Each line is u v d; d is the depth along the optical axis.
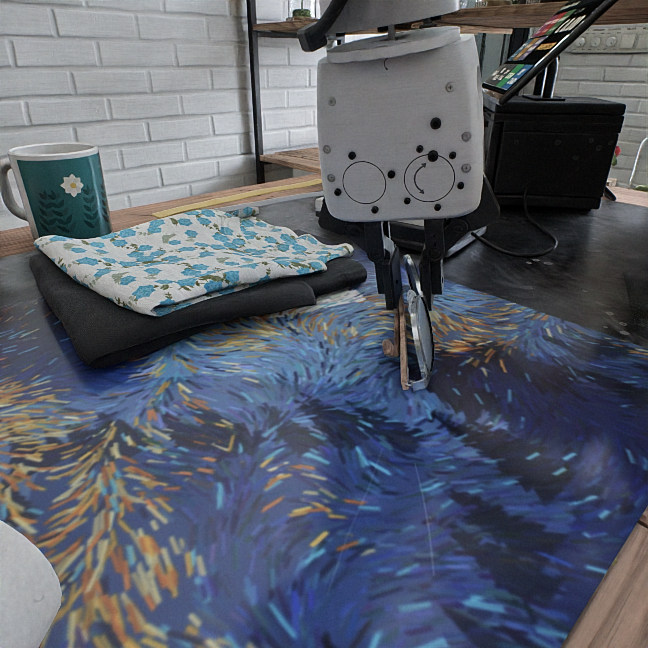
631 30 2.244
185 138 1.478
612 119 0.602
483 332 0.362
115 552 0.199
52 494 0.225
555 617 0.177
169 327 0.326
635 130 2.364
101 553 0.198
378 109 0.281
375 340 0.351
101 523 0.211
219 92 1.502
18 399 0.288
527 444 0.256
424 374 0.296
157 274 0.363
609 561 0.197
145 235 0.460
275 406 0.283
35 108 1.194
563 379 0.309
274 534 0.207
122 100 1.320
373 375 0.312
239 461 0.244
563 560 0.197
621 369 0.319
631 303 0.411
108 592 0.184
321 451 0.251
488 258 0.503
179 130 1.455
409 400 0.289
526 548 0.202
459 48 0.259
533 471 0.240
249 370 0.316
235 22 1.460
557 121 0.612
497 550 0.201
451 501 0.223
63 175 0.478
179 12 1.345
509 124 0.621
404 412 0.279
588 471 0.240
